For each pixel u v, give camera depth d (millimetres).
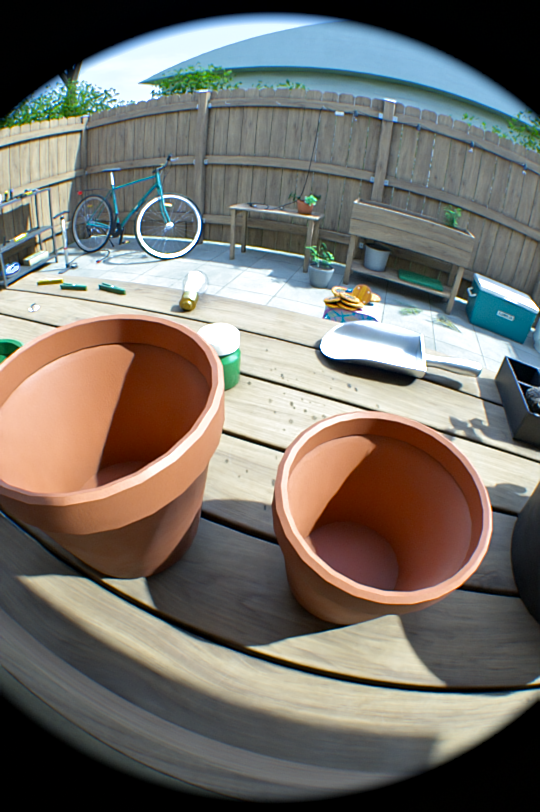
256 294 2577
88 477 273
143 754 74
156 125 2723
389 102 1984
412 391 417
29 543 227
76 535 147
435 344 2283
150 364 244
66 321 488
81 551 170
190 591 225
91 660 170
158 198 2794
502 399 418
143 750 75
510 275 2636
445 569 167
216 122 2601
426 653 192
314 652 197
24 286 606
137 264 3004
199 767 74
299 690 175
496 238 2485
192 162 2922
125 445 285
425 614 217
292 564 159
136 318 228
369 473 241
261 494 295
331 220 2991
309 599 189
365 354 460
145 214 3454
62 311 514
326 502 250
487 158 2035
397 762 125
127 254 3244
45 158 2566
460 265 2394
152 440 281
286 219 3123
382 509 252
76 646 175
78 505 123
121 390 258
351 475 242
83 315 503
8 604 182
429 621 212
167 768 71
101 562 186
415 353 457
